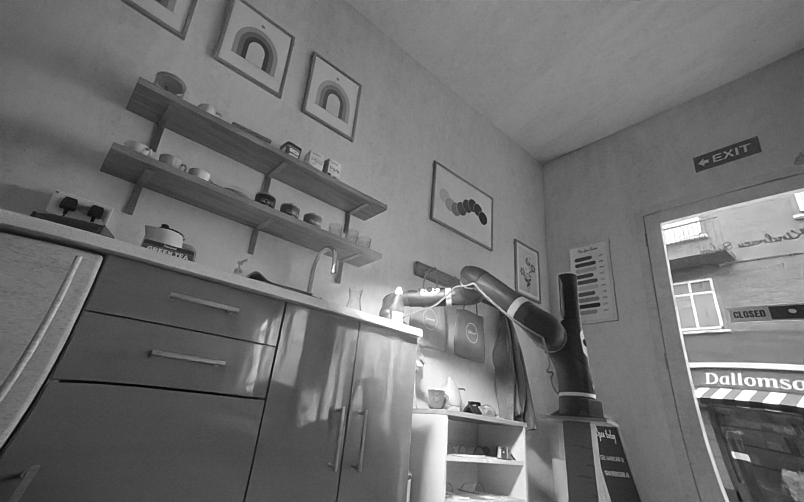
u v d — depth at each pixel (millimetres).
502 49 2918
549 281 3571
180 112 1656
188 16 1930
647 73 3020
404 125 2793
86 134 1573
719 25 2722
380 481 1460
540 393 3099
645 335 2901
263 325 1314
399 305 1782
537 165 3960
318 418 1362
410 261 2525
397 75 2867
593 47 2857
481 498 2054
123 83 1697
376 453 1475
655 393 2755
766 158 2769
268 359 1300
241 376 1236
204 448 1131
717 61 2933
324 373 1412
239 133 1747
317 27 2471
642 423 2757
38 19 1599
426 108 3002
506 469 2327
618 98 3237
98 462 997
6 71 1503
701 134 3073
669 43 2813
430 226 2728
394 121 2734
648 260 3038
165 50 1840
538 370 3155
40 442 955
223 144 1818
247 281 1286
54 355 986
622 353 2971
